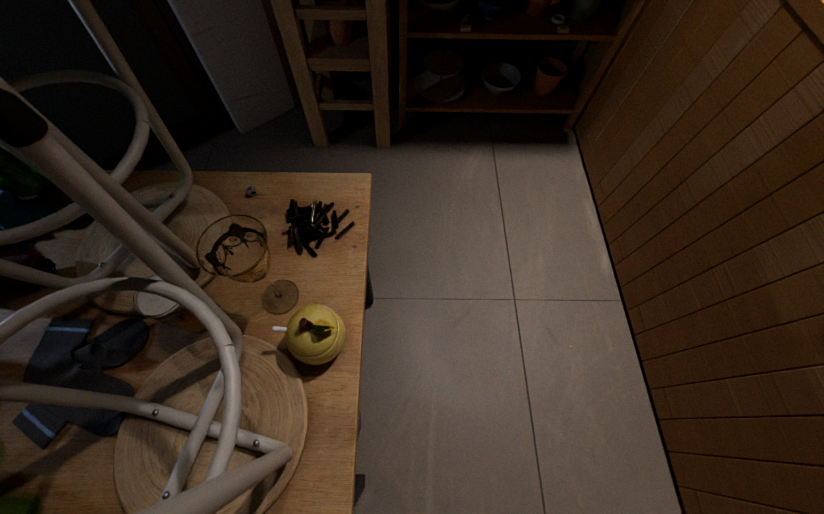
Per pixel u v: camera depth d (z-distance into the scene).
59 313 0.631
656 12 1.235
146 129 0.464
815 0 0.758
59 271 0.667
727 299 0.958
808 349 0.765
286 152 1.743
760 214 0.870
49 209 0.705
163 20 1.311
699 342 1.044
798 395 0.784
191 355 0.583
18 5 1.070
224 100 1.604
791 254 0.800
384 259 1.487
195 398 0.554
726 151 0.963
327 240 0.703
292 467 0.514
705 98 1.032
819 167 0.749
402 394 1.251
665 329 1.178
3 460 0.529
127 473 0.508
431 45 1.735
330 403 0.570
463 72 1.813
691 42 1.084
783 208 0.818
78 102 1.333
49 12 1.122
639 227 1.312
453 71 1.612
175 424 0.521
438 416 1.221
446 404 1.238
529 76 1.805
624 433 1.204
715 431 0.988
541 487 1.134
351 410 0.565
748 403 0.896
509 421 1.216
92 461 0.530
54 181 0.248
